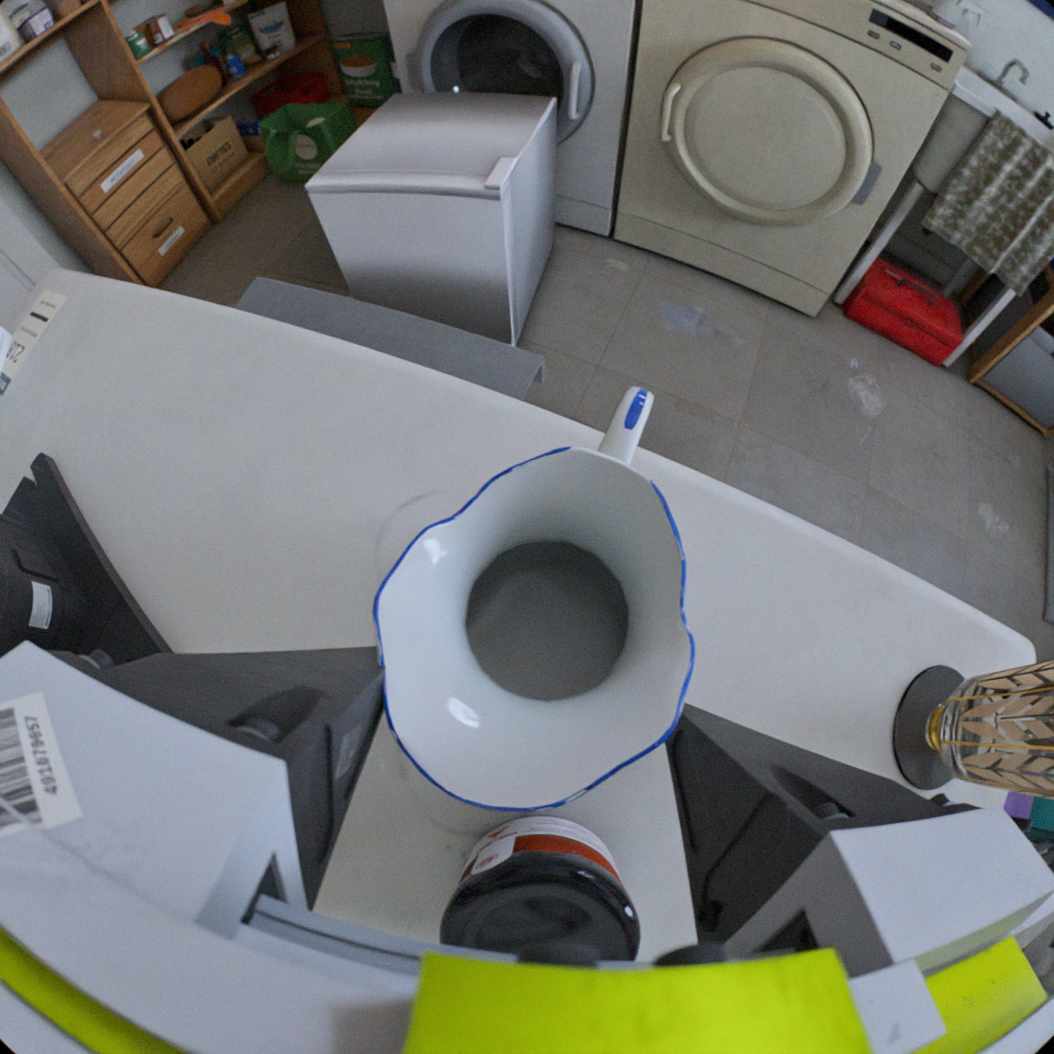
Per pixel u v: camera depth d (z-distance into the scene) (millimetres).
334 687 72
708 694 185
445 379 236
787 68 630
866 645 187
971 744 126
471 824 171
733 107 779
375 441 225
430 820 172
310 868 54
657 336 1259
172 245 1415
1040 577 996
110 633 186
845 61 566
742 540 205
